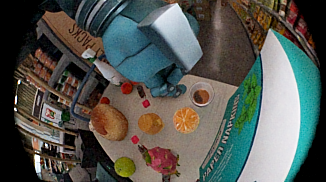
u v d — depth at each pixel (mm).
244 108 102
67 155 598
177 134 252
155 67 63
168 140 251
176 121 211
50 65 229
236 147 75
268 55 50
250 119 73
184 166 195
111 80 364
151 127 227
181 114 211
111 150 285
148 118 239
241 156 53
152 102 334
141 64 59
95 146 439
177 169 196
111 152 280
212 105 257
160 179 188
